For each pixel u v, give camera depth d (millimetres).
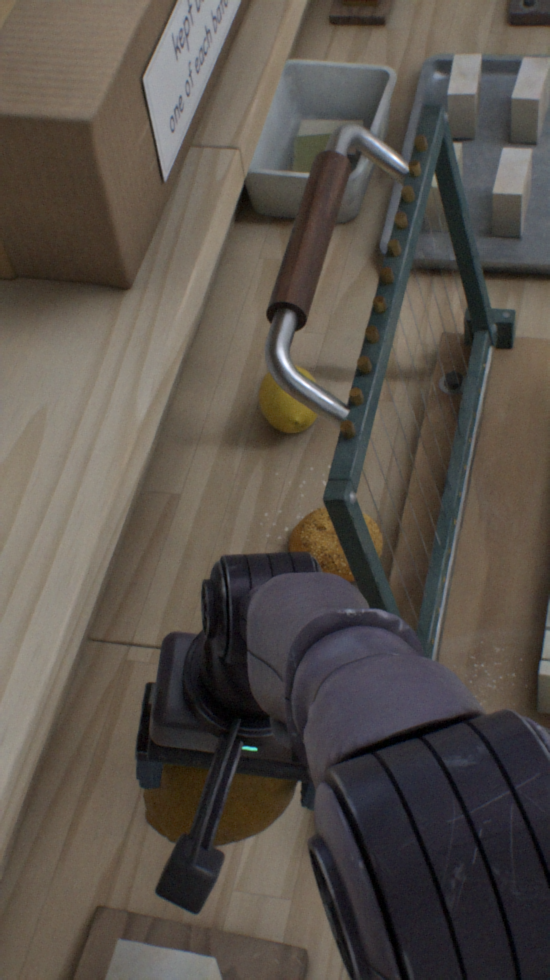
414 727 417
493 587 1180
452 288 1428
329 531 1214
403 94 1622
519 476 1247
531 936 377
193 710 750
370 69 1549
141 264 744
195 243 749
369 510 1270
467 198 1501
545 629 1150
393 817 382
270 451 1324
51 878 1090
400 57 1663
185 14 756
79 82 673
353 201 1478
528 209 1481
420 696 431
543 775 386
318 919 1048
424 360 1373
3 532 645
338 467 935
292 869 1073
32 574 629
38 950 1057
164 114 742
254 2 874
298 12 887
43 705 594
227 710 744
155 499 1303
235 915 1057
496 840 377
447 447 1275
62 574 627
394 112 1605
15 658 603
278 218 1519
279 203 1498
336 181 1040
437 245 1463
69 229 710
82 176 681
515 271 1425
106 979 965
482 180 1516
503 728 401
